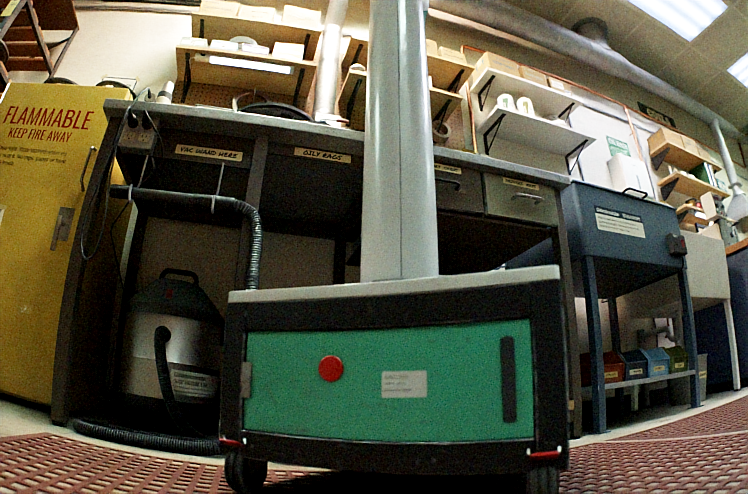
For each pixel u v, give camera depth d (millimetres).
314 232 1790
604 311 2243
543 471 408
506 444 437
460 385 483
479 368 483
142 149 1081
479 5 2468
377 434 489
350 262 1738
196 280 1361
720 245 1938
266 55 1819
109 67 1840
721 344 2014
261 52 1831
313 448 500
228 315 608
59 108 1210
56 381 800
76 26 1772
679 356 1506
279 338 575
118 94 1304
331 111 1972
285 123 1202
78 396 1064
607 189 1617
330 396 524
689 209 2572
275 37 2017
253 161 1179
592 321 1384
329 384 530
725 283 1863
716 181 2858
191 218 1644
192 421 1089
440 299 524
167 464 648
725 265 1908
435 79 2329
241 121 1162
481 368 483
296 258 1820
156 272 1606
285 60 1839
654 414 1554
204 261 1689
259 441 523
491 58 2379
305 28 1974
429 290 533
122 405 1039
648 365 1450
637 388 1943
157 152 1130
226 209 1080
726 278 1879
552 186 1491
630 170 2576
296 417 526
